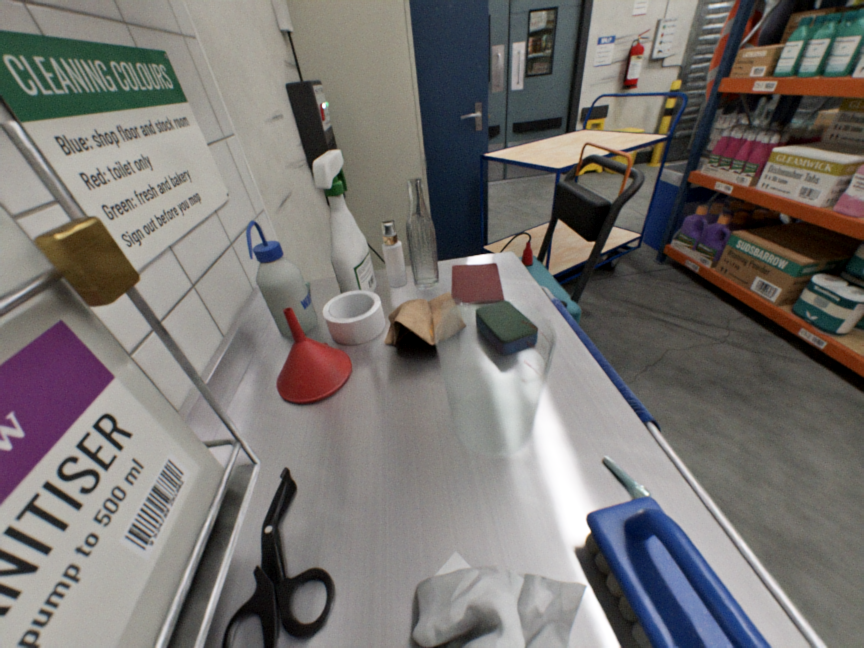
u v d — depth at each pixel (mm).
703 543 299
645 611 236
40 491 140
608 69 3818
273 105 933
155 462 199
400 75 1309
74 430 157
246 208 678
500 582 242
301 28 1198
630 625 261
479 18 1837
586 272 1030
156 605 186
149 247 402
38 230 288
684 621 229
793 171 1526
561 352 509
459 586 247
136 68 424
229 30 724
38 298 151
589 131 2288
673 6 3553
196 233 505
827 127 2863
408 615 280
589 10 3484
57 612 140
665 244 2323
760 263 1727
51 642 136
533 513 333
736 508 1112
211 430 443
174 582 200
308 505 362
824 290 1476
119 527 172
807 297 1544
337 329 559
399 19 1213
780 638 247
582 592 241
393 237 655
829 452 1226
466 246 2627
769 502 1116
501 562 303
